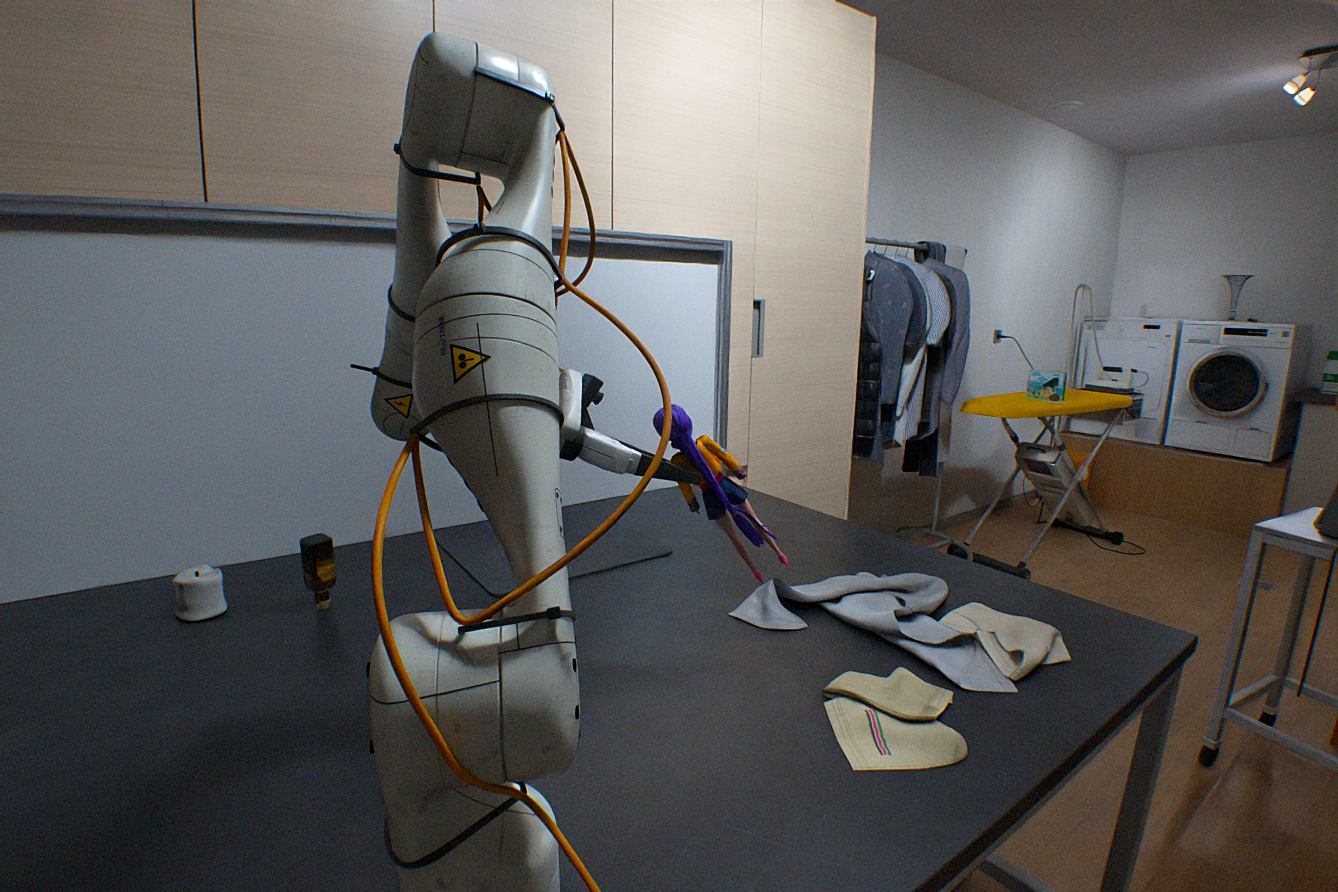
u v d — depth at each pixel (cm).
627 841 62.0
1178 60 289.2
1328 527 162.8
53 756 69.5
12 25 98.1
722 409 189.9
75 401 107.6
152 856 57.3
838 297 225.0
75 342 106.3
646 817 65.2
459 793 36.5
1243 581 176.9
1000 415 304.4
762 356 208.7
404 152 48.7
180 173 116.0
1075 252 451.2
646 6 164.9
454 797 35.9
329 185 131.0
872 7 255.2
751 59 186.9
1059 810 172.7
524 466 36.7
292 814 63.8
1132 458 436.6
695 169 182.2
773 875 58.2
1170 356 418.2
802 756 74.6
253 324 121.8
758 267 201.7
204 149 117.5
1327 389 374.6
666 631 104.0
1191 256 452.7
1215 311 444.7
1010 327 413.6
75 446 108.6
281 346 125.3
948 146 345.3
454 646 32.6
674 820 64.8
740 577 125.2
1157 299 473.9
